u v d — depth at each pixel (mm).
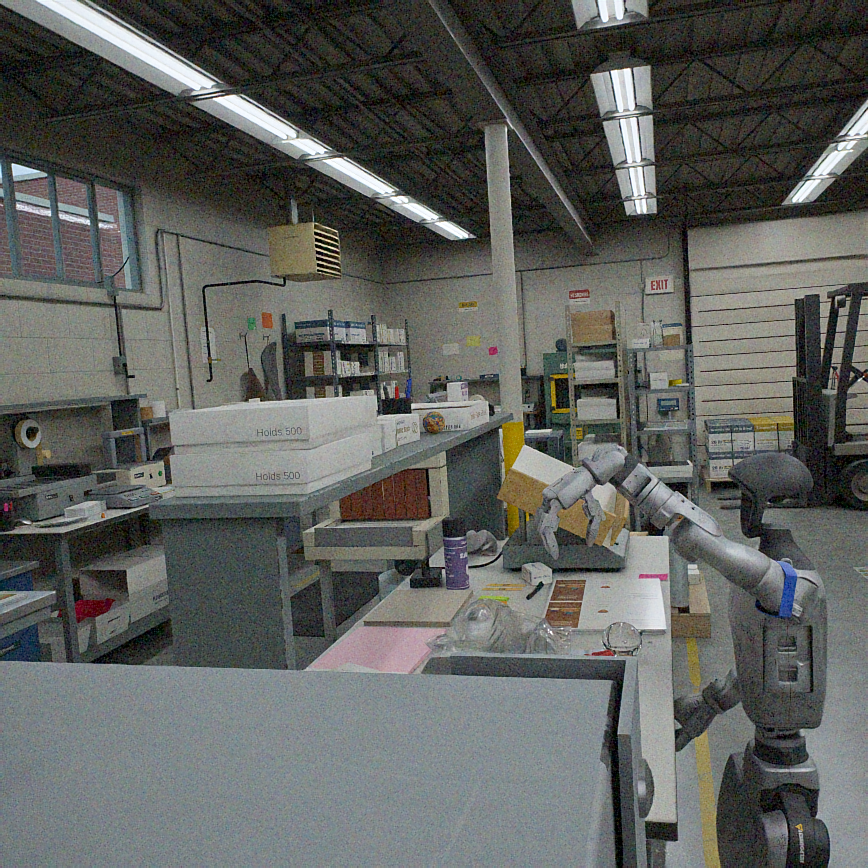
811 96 6389
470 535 2779
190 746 139
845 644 4251
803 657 1458
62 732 148
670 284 10091
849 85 4976
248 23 4249
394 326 11071
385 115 6036
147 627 4697
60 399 5052
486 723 141
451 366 10932
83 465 4539
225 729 145
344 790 121
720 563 1367
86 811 120
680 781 3011
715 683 1782
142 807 120
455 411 2293
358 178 6625
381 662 1781
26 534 3915
